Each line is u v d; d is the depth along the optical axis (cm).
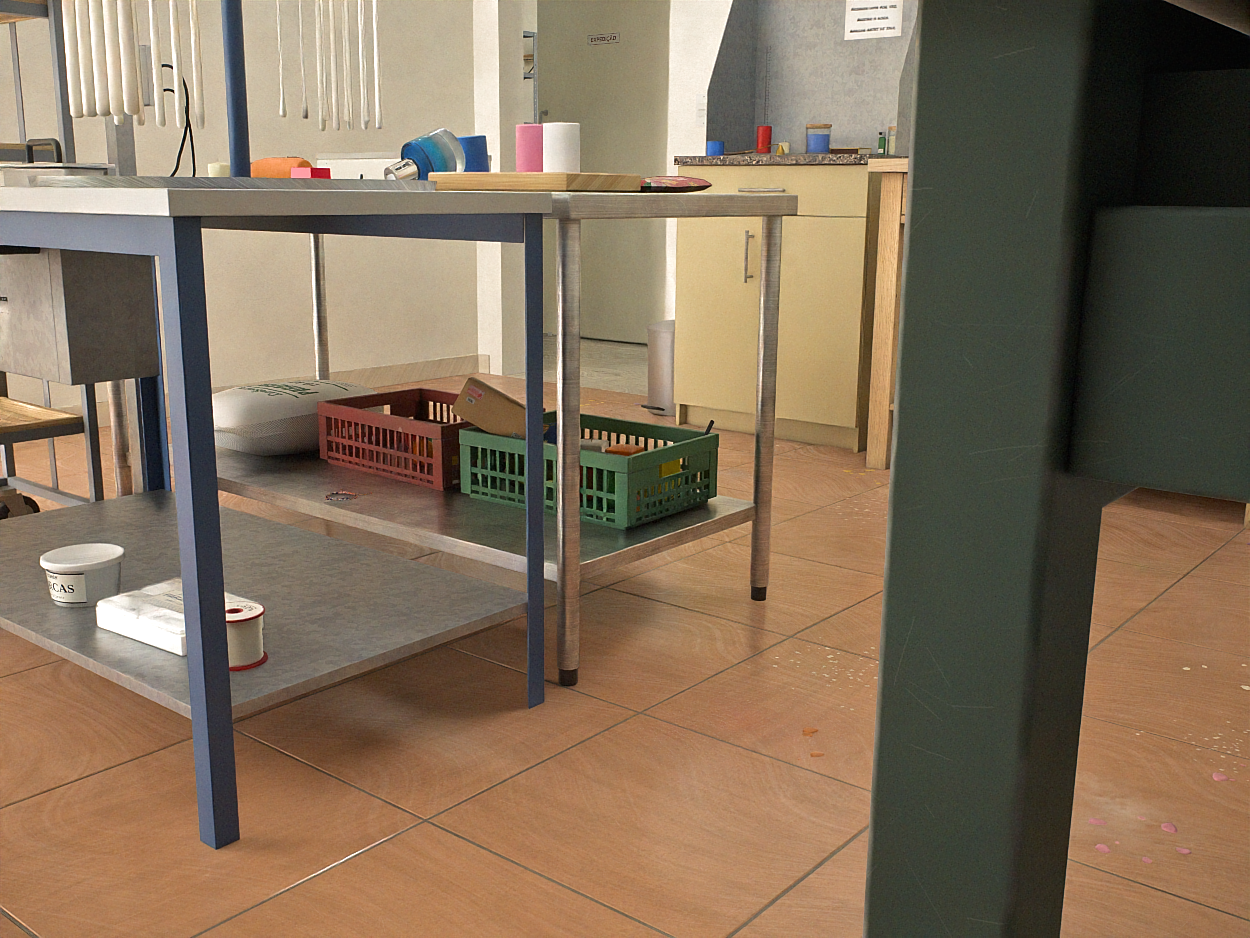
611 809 164.7
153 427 258.7
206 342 142.1
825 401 394.7
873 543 291.4
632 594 253.0
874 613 242.7
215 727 150.8
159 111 186.9
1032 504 27.7
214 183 151.1
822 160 379.7
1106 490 33.7
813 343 394.0
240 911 140.7
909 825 31.1
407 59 502.0
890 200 353.2
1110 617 241.8
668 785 171.5
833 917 140.6
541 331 185.5
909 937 31.6
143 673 162.6
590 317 682.7
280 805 164.8
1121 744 185.7
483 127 532.3
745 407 414.5
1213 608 247.7
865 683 207.9
